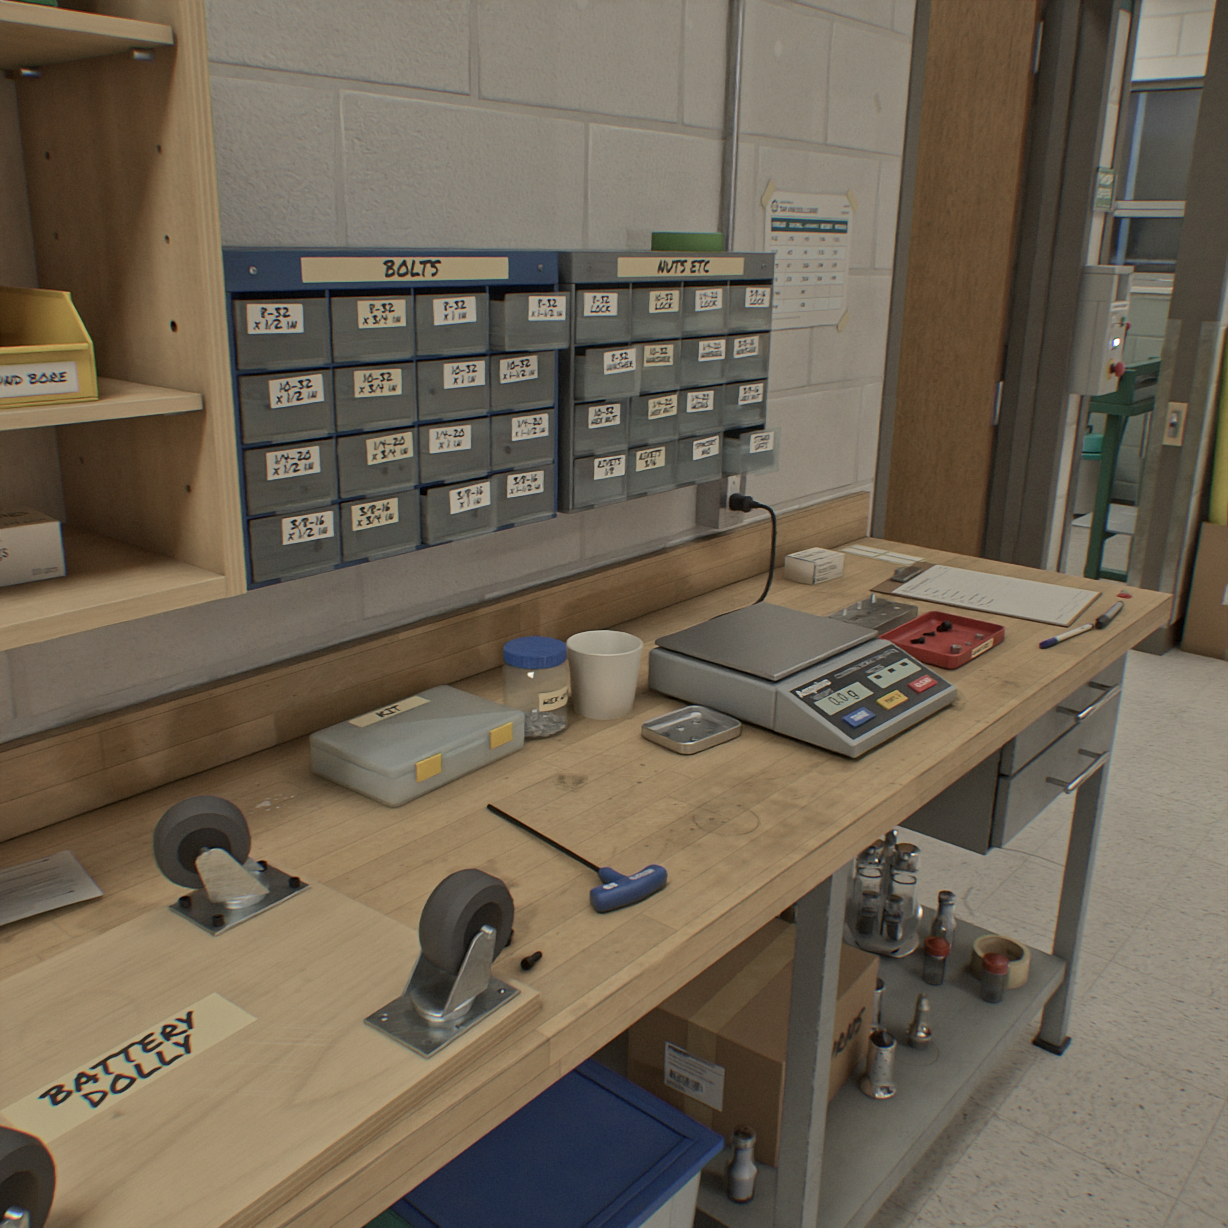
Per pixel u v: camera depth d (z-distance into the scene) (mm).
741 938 1050
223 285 892
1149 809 3215
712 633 1507
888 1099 1815
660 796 1229
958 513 3251
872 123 2078
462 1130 799
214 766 1272
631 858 1105
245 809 1183
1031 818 1783
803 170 1943
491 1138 1395
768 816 1191
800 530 2130
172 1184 692
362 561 1204
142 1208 675
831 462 2214
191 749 1245
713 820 1181
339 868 1077
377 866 1082
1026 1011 2041
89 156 942
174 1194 685
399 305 1168
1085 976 2472
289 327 1078
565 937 978
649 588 1813
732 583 1993
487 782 1252
